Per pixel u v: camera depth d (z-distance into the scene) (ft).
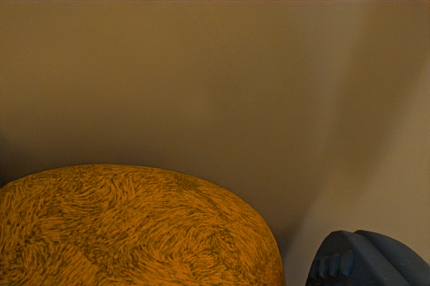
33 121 0.257
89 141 0.263
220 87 0.282
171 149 0.274
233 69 0.284
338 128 0.299
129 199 0.170
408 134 0.311
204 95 0.279
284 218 0.288
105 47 0.267
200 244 0.166
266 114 0.288
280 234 0.288
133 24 0.271
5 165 0.253
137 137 0.269
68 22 0.263
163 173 0.195
